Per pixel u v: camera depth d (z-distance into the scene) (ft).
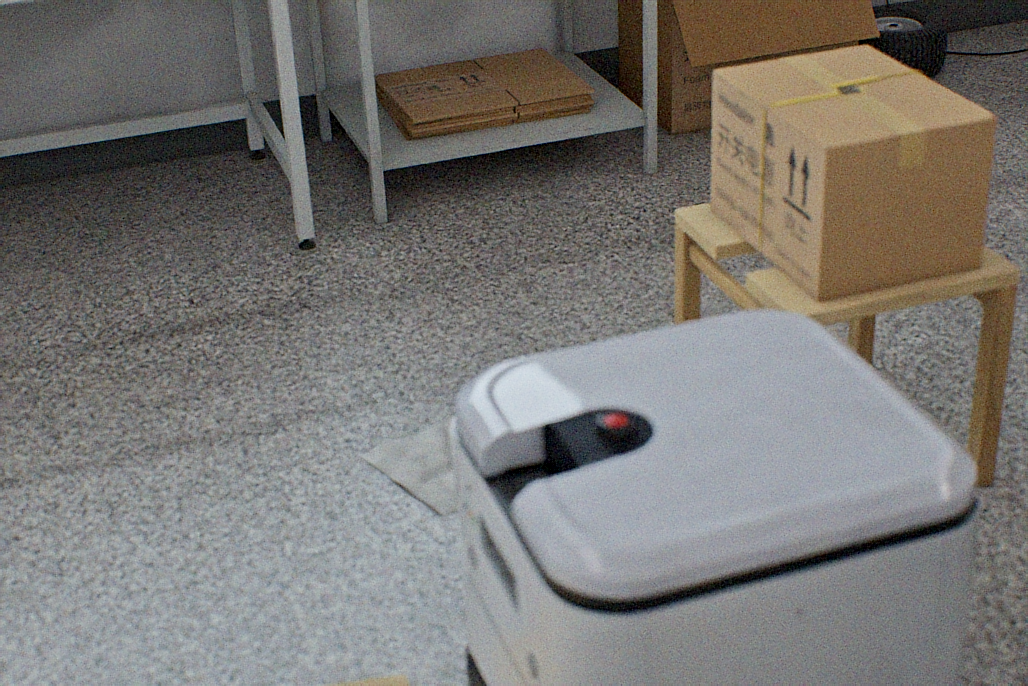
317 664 8.397
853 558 6.185
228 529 9.529
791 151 8.567
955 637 6.630
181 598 8.953
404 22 15.039
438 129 13.648
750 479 6.291
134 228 13.526
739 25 14.342
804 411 6.696
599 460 6.468
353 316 11.905
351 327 11.751
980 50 16.586
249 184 14.271
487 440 6.737
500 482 6.755
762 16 14.415
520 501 6.345
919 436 6.540
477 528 7.017
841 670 6.446
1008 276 8.871
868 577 6.251
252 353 11.465
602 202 13.562
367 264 12.691
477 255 12.746
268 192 14.088
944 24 15.816
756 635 6.189
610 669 6.059
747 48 14.316
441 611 8.744
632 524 6.078
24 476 10.152
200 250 13.071
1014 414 10.270
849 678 6.484
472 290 12.198
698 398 6.814
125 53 14.289
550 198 13.688
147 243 13.241
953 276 8.832
